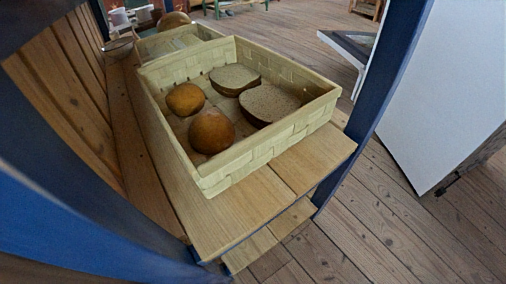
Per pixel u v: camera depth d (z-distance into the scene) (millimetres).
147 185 282
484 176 723
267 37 1825
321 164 304
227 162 225
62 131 158
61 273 74
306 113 272
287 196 270
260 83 435
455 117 476
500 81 312
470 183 706
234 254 486
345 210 687
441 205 655
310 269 557
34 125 56
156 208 258
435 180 586
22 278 50
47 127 66
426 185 632
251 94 375
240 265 466
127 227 107
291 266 568
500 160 782
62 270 76
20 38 90
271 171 298
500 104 324
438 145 560
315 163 306
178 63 423
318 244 611
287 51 1587
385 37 211
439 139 553
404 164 747
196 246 225
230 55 500
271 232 529
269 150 277
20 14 94
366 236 614
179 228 240
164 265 150
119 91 468
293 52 1575
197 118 305
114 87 485
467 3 333
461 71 420
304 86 368
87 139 225
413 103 647
